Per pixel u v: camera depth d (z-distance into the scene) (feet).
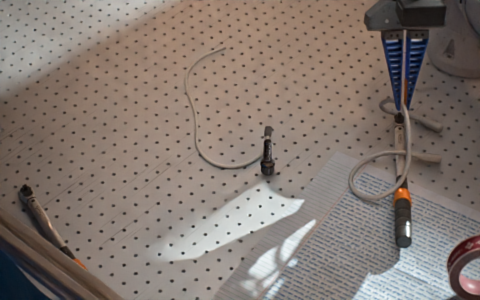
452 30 6.386
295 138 6.057
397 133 6.002
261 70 6.517
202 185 5.794
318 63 6.567
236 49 6.675
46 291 5.232
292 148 5.996
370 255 5.398
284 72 6.502
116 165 5.900
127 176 5.835
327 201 5.684
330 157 5.939
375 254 5.403
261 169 5.841
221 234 5.513
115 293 2.480
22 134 6.095
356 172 5.848
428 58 6.603
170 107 6.264
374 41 6.733
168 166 5.892
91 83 6.434
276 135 6.077
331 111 6.230
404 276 5.292
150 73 6.502
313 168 5.874
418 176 5.823
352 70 6.514
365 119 6.176
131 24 6.880
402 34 5.647
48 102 6.305
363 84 6.414
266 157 5.776
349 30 6.820
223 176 5.831
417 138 6.053
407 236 5.352
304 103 6.285
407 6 5.268
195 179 5.815
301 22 6.886
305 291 5.227
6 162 5.922
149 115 6.212
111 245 5.459
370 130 6.105
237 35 6.784
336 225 5.554
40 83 6.439
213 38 6.762
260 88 6.389
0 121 6.181
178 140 6.050
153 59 6.605
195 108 6.231
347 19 6.909
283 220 5.583
